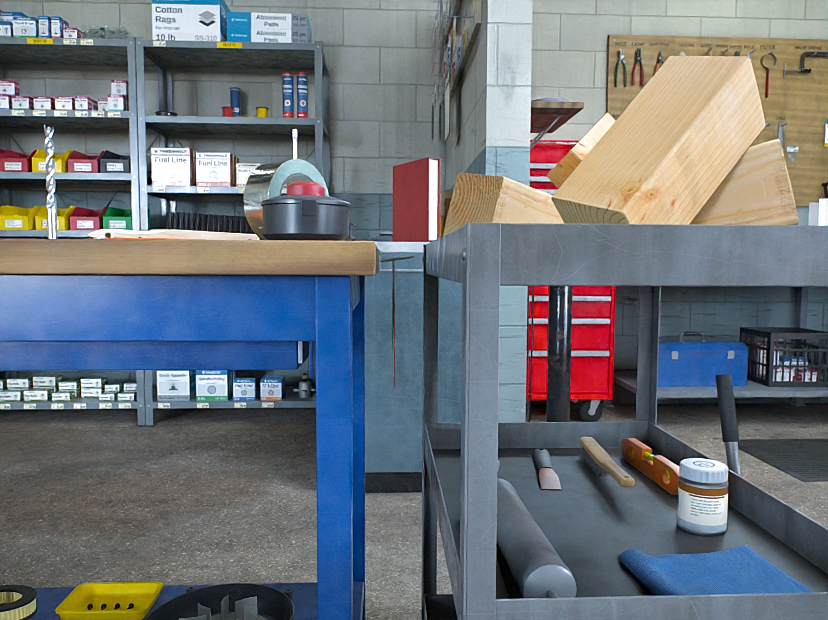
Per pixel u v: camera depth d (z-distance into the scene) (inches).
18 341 30.90
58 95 143.47
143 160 128.25
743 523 36.27
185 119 128.18
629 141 25.06
